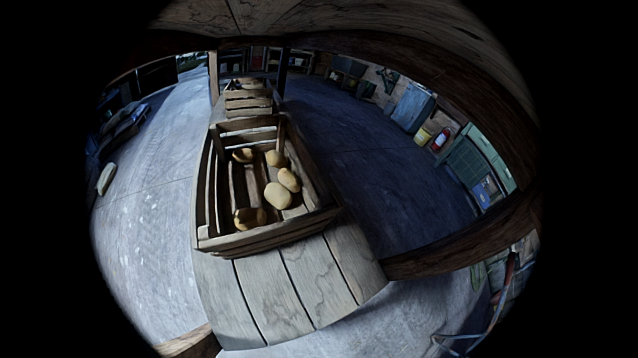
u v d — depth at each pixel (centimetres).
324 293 27.4
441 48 9.4
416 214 81.9
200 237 15.1
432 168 140.1
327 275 30.7
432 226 78.5
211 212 24.6
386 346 25.9
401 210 80.6
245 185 41.3
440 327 26.9
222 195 35.8
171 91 137.6
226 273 24.3
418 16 5.1
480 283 42.4
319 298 26.3
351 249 36.7
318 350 25.5
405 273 26.9
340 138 115.3
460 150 97.8
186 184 54.6
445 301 40.1
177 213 44.2
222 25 19.9
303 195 42.0
